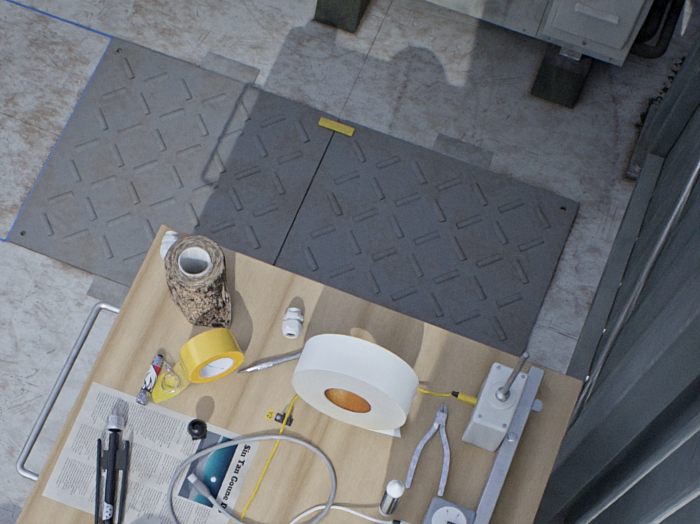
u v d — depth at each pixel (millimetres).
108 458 1418
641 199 2320
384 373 1304
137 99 2499
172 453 1438
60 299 2377
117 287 2380
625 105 2498
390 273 2381
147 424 1449
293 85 2517
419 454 1429
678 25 2554
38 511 1419
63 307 2372
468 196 2429
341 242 2401
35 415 2306
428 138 2478
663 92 2506
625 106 2497
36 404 2312
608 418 1504
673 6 2389
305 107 2492
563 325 2354
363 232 2407
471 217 2415
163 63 2525
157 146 2467
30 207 2428
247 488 1425
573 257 2397
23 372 2332
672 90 2248
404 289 2370
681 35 2547
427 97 2506
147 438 1444
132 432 1446
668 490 1361
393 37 2549
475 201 2426
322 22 2559
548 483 1819
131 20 2566
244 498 1422
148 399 1446
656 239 2032
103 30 2559
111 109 2494
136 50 2535
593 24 2298
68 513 1418
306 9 2571
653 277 1895
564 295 2373
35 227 2415
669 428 1486
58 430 2297
